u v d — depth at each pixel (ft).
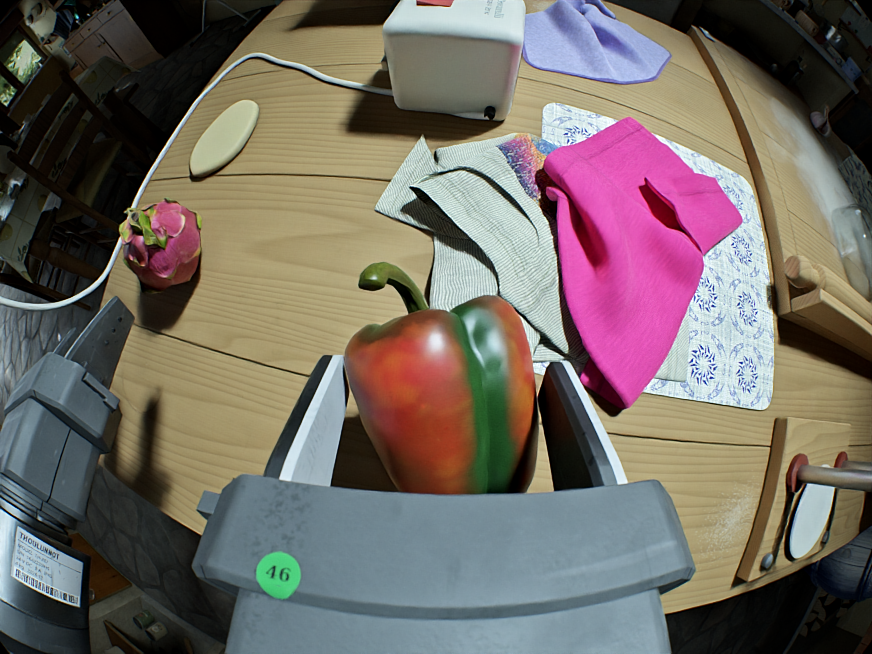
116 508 3.120
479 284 0.709
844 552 1.252
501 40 0.588
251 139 0.928
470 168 0.743
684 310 0.700
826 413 0.667
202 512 0.201
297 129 0.922
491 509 0.186
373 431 0.371
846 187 0.783
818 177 0.785
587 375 0.724
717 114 0.916
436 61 0.686
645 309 0.700
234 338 0.798
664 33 1.041
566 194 0.725
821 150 0.827
